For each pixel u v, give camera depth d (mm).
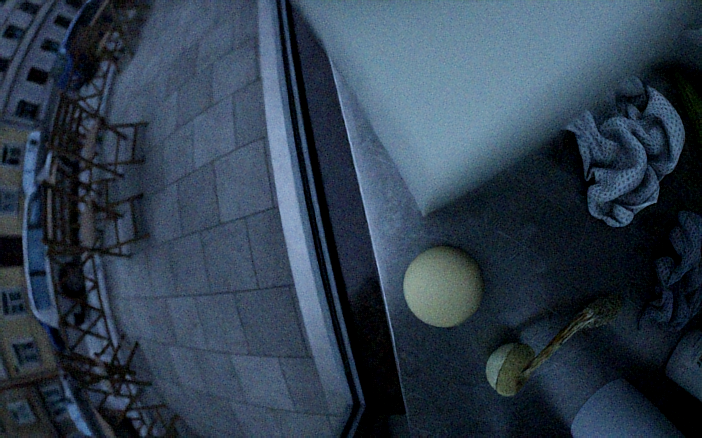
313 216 746
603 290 152
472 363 186
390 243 211
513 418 167
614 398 111
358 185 224
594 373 144
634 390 100
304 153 770
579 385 149
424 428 192
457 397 186
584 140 136
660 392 92
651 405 65
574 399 148
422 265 178
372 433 635
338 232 772
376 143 218
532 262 177
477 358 185
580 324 141
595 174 145
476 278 165
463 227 195
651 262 132
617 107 145
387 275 211
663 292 103
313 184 757
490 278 187
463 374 187
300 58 842
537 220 177
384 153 216
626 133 119
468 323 190
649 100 107
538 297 173
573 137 168
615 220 141
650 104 106
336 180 780
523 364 142
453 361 191
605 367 140
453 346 192
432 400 193
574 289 163
